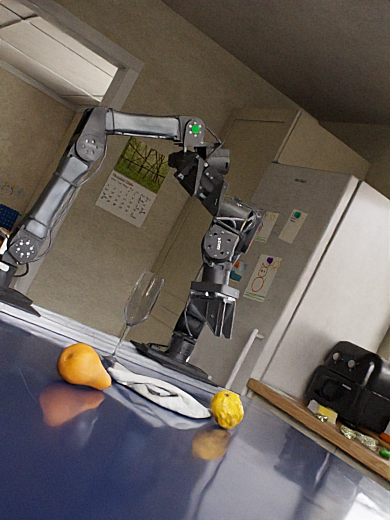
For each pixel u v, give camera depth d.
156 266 3.789
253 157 3.497
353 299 2.949
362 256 2.921
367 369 2.677
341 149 3.521
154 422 1.117
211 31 3.595
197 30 3.656
